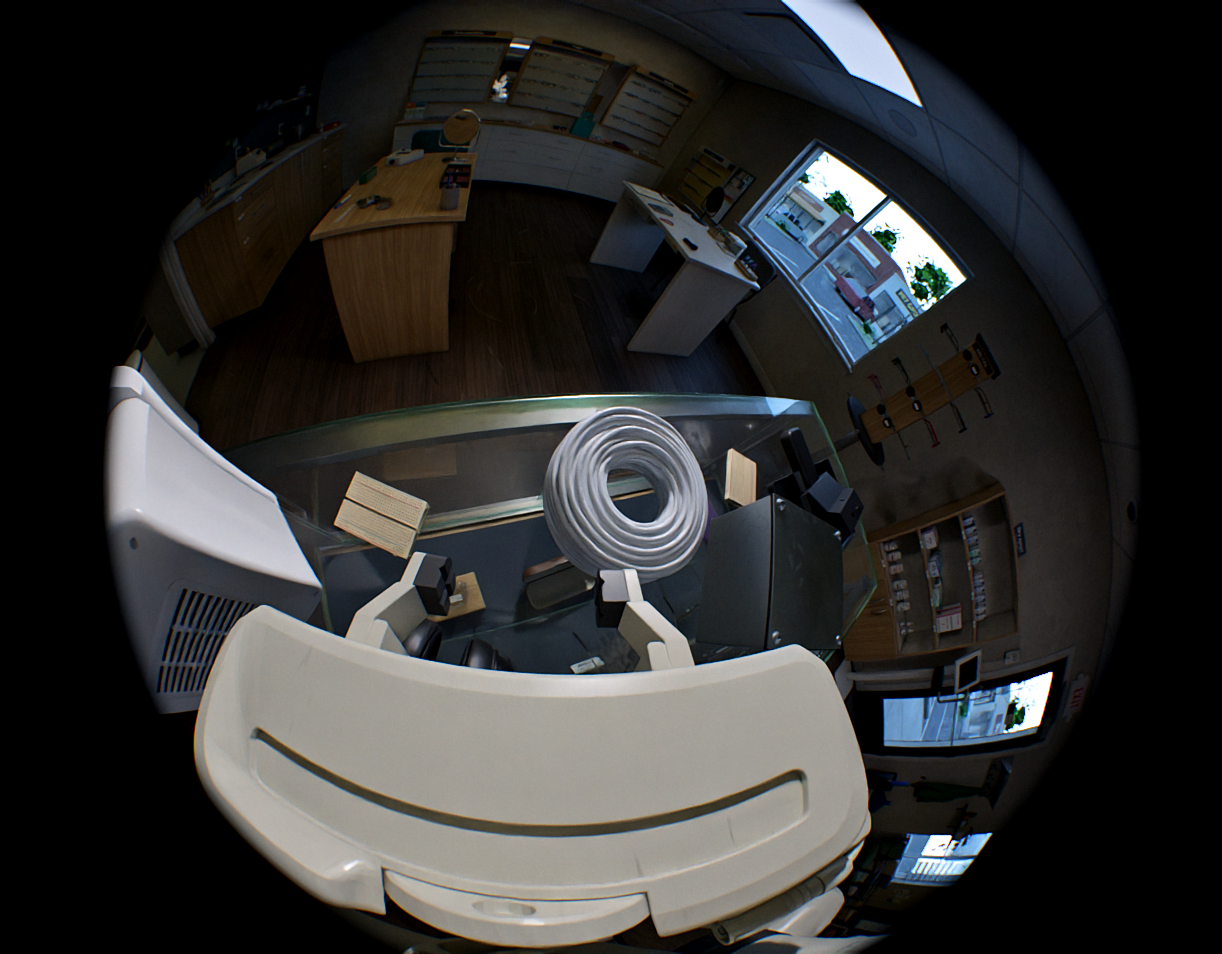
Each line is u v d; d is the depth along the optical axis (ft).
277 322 2.634
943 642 3.318
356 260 2.008
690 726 0.185
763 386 7.924
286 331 2.746
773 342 7.336
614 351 5.813
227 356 1.841
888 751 4.130
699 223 5.195
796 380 6.997
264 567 0.281
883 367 4.856
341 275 2.037
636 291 7.072
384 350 3.522
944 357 3.486
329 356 3.175
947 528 3.891
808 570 0.884
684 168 7.266
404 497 0.737
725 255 4.774
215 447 1.619
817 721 0.182
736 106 4.674
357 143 2.708
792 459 1.500
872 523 5.651
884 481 5.302
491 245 5.582
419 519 0.732
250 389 2.201
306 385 2.867
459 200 2.295
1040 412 1.593
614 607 0.328
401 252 2.297
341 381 3.212
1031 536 1.920
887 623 4.475
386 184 1.927
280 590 0.334
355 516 0.641
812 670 0.232
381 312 2.904
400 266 2.462
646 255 7.015
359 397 3.314
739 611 0.864
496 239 5.738
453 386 4.091
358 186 1.712
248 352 2.193
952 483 3.782
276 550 0.357
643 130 6.429
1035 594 1.590
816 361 6.359
